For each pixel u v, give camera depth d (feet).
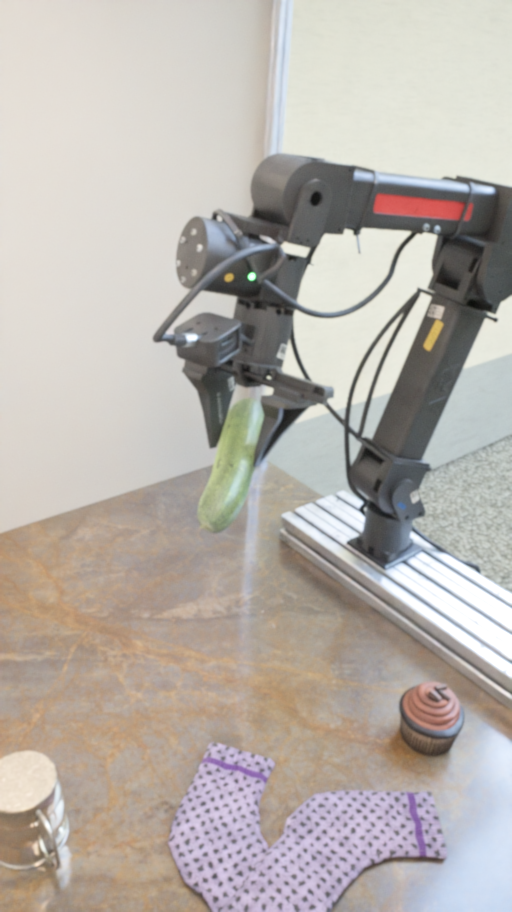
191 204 3.126
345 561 2.963
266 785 2.150
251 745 2.276
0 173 2.571
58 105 2.600
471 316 2.555
